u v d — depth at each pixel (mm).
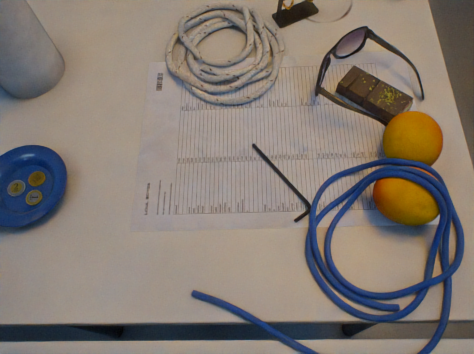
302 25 714
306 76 668
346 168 595
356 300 512
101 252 567
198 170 610
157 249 563
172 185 602
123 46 722
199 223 575
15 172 624
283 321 514
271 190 588
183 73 661
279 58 662
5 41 583
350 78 634
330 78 663
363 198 574
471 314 502
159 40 722
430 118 551
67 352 515
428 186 496
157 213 585
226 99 646
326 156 605
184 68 692
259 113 644
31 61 632
